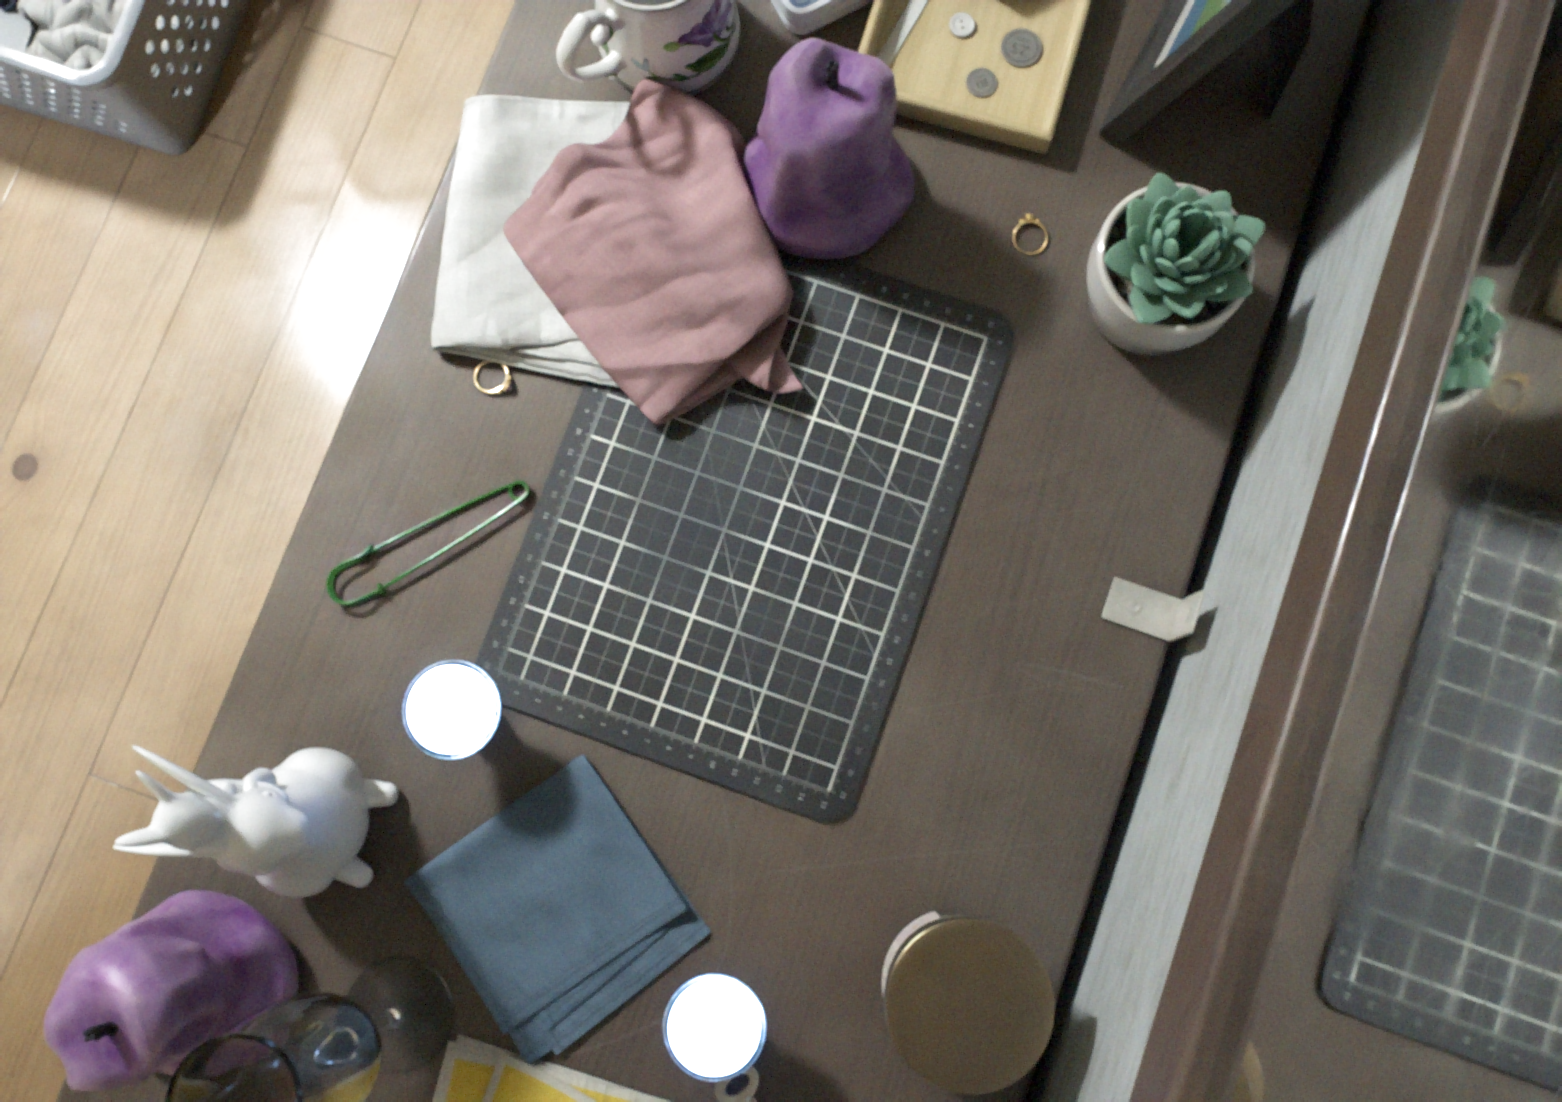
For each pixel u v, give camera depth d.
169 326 1.683
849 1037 0.742
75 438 1.663
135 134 1.665
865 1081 0.739
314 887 0.722
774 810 0.763
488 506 0.795
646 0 0.837
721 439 0.795
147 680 1.613
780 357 0.795
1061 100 0.806
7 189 1.718
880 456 0.791
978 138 0.824
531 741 0.773
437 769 0.772
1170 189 0.737
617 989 0.748
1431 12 0.726
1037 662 0.772
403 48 1.734
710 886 0.757
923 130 0.825
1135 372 0.798
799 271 0.810
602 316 0.786
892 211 0.790
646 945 0.750
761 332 0.794
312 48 1.738
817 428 0.795
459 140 0.822
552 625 0.780
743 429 0.796
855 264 0.813
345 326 1.677
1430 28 0.716
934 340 0.801
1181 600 0.774
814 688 0.771
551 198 0.797
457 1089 0.739
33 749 1.604
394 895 0.761
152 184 1.714
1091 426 0.793
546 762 0.771
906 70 0.828
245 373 1.671
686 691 0.772
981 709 0.769
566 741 0.772
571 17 0.844
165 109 1.633
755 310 0.778
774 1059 0.742
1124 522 0.784
